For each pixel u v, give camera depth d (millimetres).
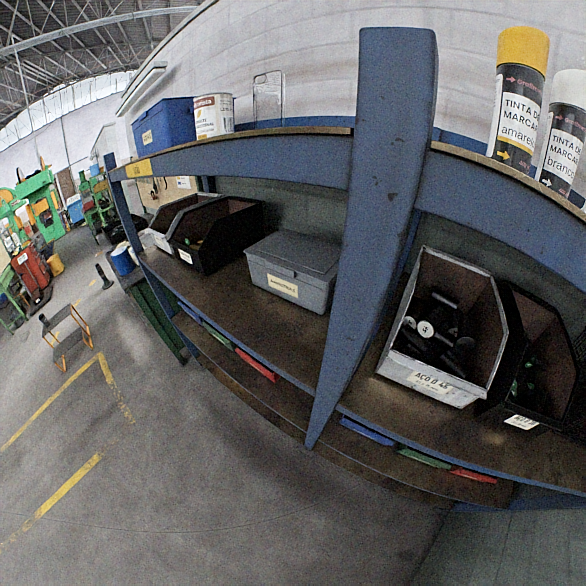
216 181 1030
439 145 89
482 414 280
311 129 127
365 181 128
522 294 362
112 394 1200
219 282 646
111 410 1092
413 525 614
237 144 173
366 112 99
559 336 264
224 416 1242
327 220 795
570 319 334
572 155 75
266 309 559
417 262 466
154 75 587
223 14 341
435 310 418
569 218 53
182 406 1257
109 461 771
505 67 64
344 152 128
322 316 542
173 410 1221
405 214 125
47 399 894
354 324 215
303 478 950
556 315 299
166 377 1421
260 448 1092
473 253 526
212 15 349
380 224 140
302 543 606
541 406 200
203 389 1385
